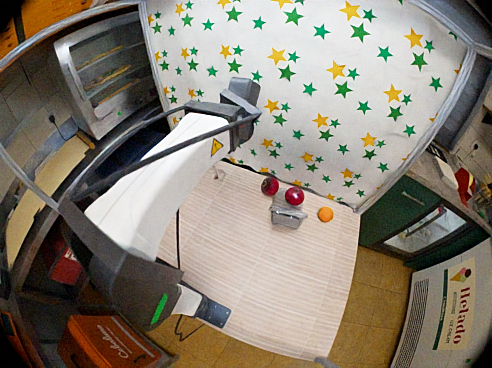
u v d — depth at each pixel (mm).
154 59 440
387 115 308
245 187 672
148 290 99
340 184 558
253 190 664
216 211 603
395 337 615
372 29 189
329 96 361
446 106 175
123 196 107
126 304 74
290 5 226
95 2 121
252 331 360
